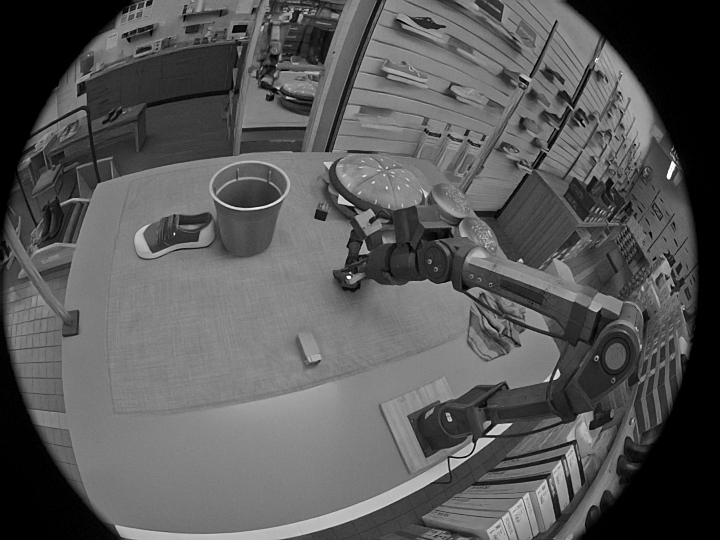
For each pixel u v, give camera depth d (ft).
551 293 0.767
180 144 7.319
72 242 3.801
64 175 5.121
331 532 2.957
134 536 0.530
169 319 1.548
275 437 1.359
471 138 5.408
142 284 1.604
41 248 3.071
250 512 1.021
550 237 7.421
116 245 1.680
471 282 1.113
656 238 13.516
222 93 10.232
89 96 5.524
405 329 2.015
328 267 2.150
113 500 0.639
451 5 2.608
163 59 6.832
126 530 0.528
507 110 2.287
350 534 2.986
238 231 1.750
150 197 2.053
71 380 0.975
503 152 6.595
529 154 6.920
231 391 1.437
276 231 2.216
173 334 1.505
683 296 9.665
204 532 0.817
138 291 1.565
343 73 3.698
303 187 2.624
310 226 2.346
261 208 1.592
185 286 1.716
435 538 2.311
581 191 6.375
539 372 2.114
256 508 1.050
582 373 0.603
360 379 1.712
